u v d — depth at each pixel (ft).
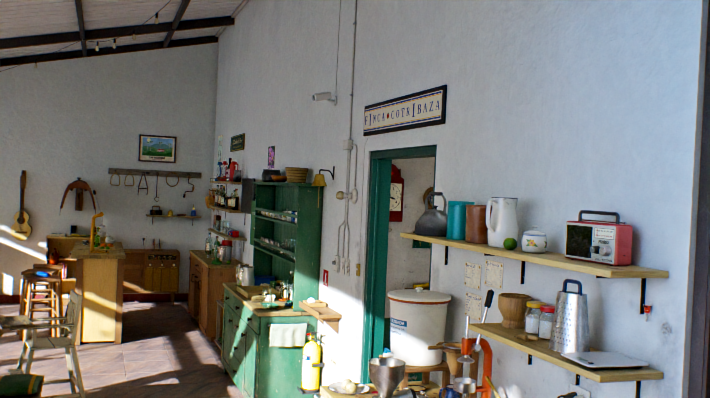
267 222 22.960
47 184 33.598
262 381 17.761
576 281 7.778
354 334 15.616
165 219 35.478
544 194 9.136
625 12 7.837
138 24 30.390
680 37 7.072
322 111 18.536
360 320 15.296
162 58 35.204
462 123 11.293
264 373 17.772
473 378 10.237
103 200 34.464
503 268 9.992
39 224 33.531
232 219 30.443
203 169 36.040
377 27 15.000
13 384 14.640
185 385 21.061
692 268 6.886
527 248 8.585
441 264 11.796
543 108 9.229
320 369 17.811
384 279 15.260
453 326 11.320
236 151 30.156
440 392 10.314
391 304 11.169
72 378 18.776
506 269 9.917
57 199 33.765
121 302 25.960
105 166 34.450
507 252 8.585
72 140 33.913
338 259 16.717
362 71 15.772
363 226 15.341
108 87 34.391
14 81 32.993
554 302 8.851
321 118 18.597
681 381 6.894
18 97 33.070
